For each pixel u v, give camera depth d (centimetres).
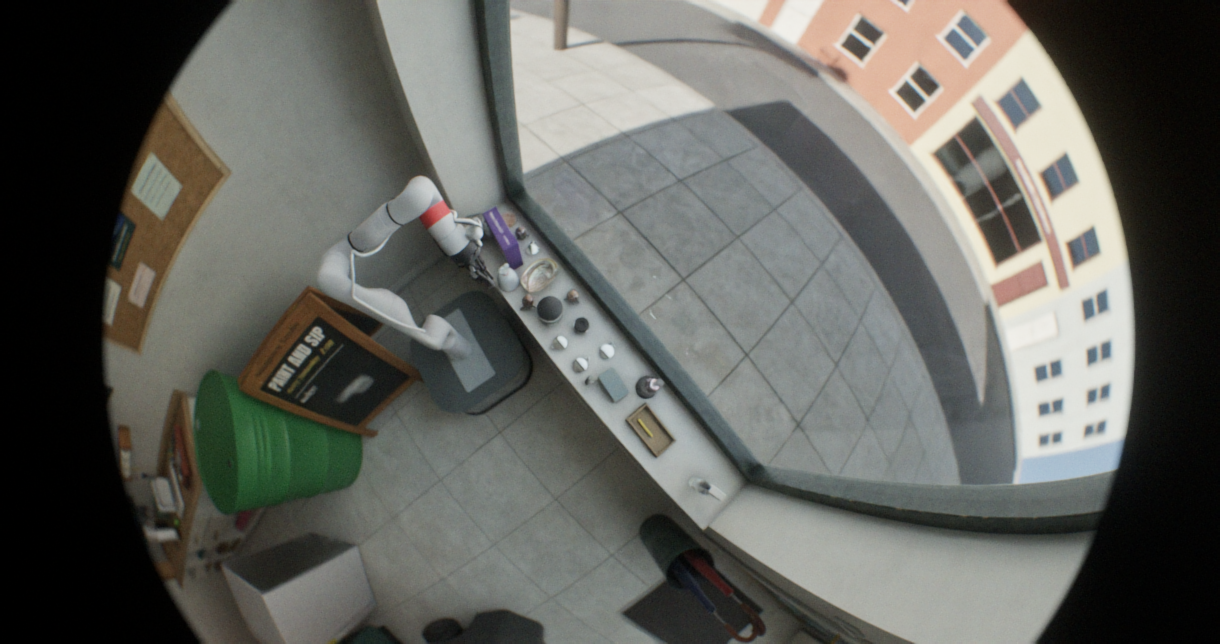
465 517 123.5
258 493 42.4
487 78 54.1
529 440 140.0
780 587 66.7
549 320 93.1
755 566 74.5
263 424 53.8
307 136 42.7
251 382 47.9
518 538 125.6
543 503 132.9
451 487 126.3
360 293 56.1
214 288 35.8
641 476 144.2
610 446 145.7
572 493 136.6
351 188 74.6
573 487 137.5
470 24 37.2
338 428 103.9
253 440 45.8
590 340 101.0
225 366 53.3
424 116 53.6
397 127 70.7
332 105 42.4
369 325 114.8
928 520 27.4
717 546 113.8
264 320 69.7
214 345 43.4
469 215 102.5
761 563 60.5
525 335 152.6
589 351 100.0
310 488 76.0
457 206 93.6
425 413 133.3
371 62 40.9
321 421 86.4
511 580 117.9
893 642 16.8
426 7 25.6
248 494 36.8
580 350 99.6
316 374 74.9
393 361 105.4
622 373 100.0
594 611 119.4
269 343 51.0
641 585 127.7
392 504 116.2
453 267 154.9
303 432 76.9
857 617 25.1
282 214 53.3
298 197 55.6
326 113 42.8
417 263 141.8
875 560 32.9
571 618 116.1
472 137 72.2
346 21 21.4
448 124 61.7
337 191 69.9
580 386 96.7
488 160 85.6
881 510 39.4
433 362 113.1
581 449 143.1
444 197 99.0
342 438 104.7
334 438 98.2
